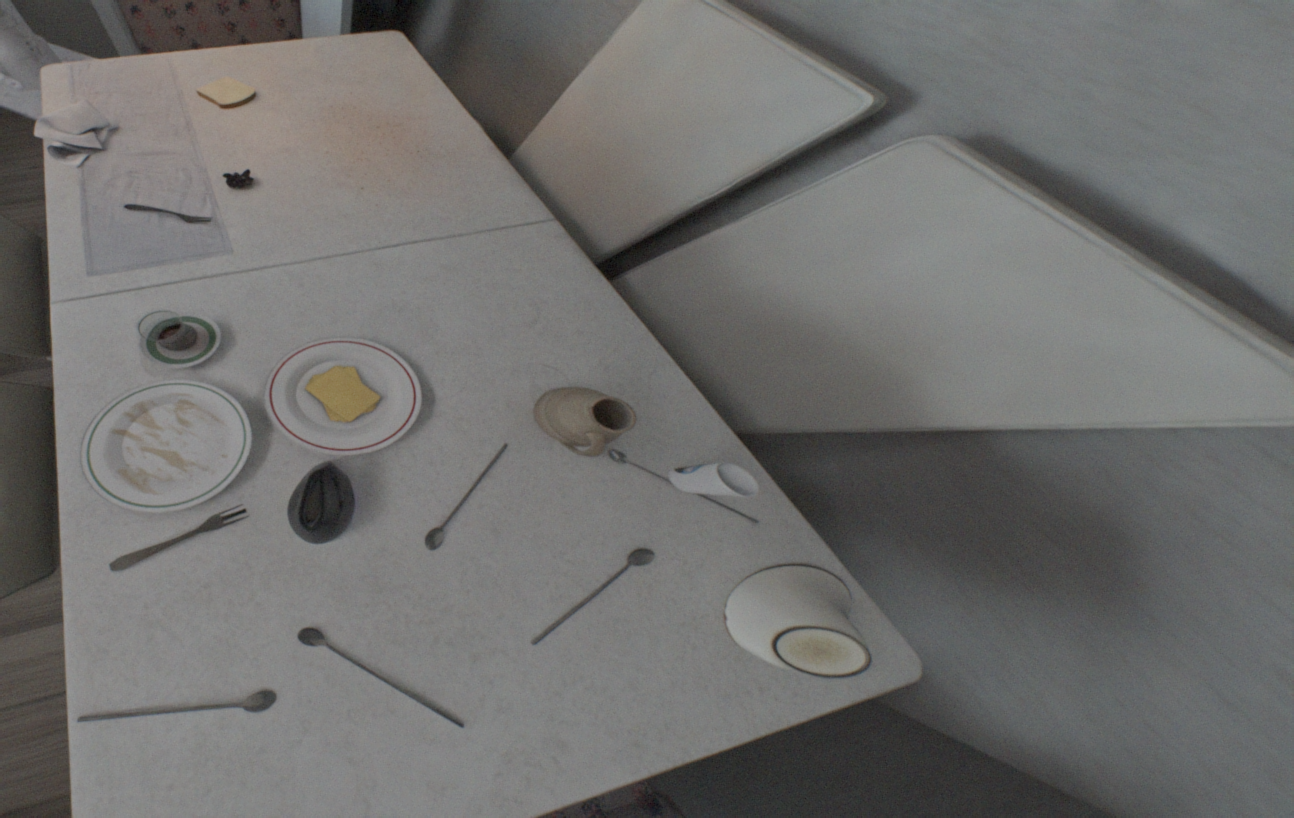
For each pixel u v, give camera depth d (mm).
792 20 555
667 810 510
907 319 469
